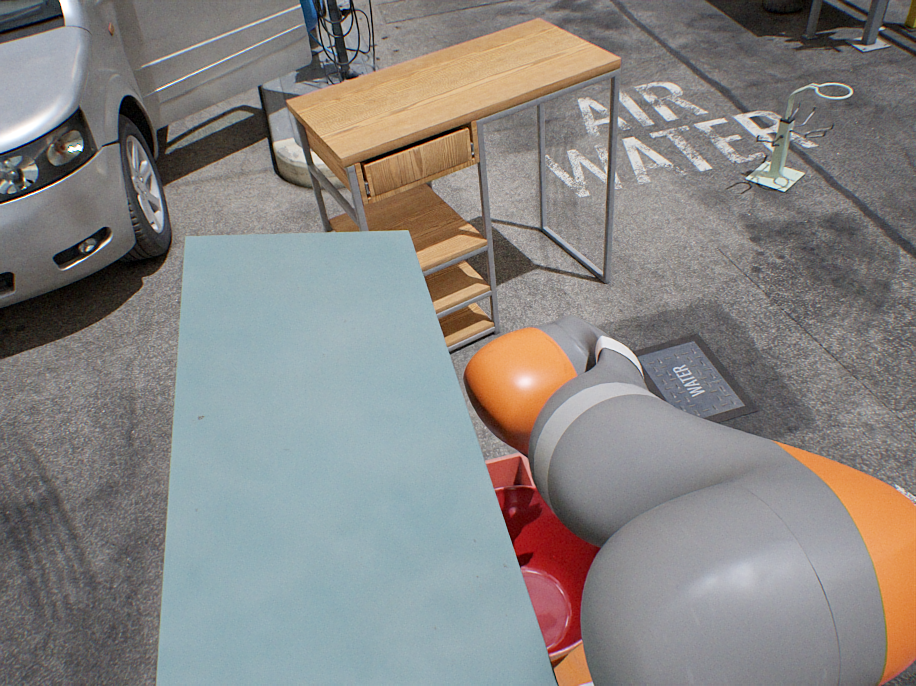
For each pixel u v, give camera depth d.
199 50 3.903
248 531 0.557
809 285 3.090
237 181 4.213
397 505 0.590
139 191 3.567
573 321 0.816
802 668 0.398
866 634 0.403
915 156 3.687
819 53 4.595
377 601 0.526
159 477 2.718
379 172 2.363
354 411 0.661
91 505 2.658
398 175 2.403
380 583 0.537
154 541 2.520
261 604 0.515
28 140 2.825
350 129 2.402
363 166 2.337
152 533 2.544
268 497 0.582
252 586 0.524
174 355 3.195
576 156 4.023
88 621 2.330
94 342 3.315
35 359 3.273
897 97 4.115
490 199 3.809
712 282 3.170
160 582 2.403
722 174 3.751
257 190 4.118
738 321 2.984
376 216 2.945
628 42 5.005
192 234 3.866
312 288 0.788
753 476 0.475
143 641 2.262
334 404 0.665
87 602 2.379
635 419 0.586
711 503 0.446
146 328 3.348
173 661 0.479
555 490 0.609
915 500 2.328
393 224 2.892
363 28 5.693
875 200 3.460
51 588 2.430
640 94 4.455
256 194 4.088
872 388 2.666
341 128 2.414
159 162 4.475
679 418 0.577
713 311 3.041
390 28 5.635
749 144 3.927
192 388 0.661
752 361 2.822
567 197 3.748
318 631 0.505
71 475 2.770
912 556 0.419
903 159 3.679
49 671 2.225
